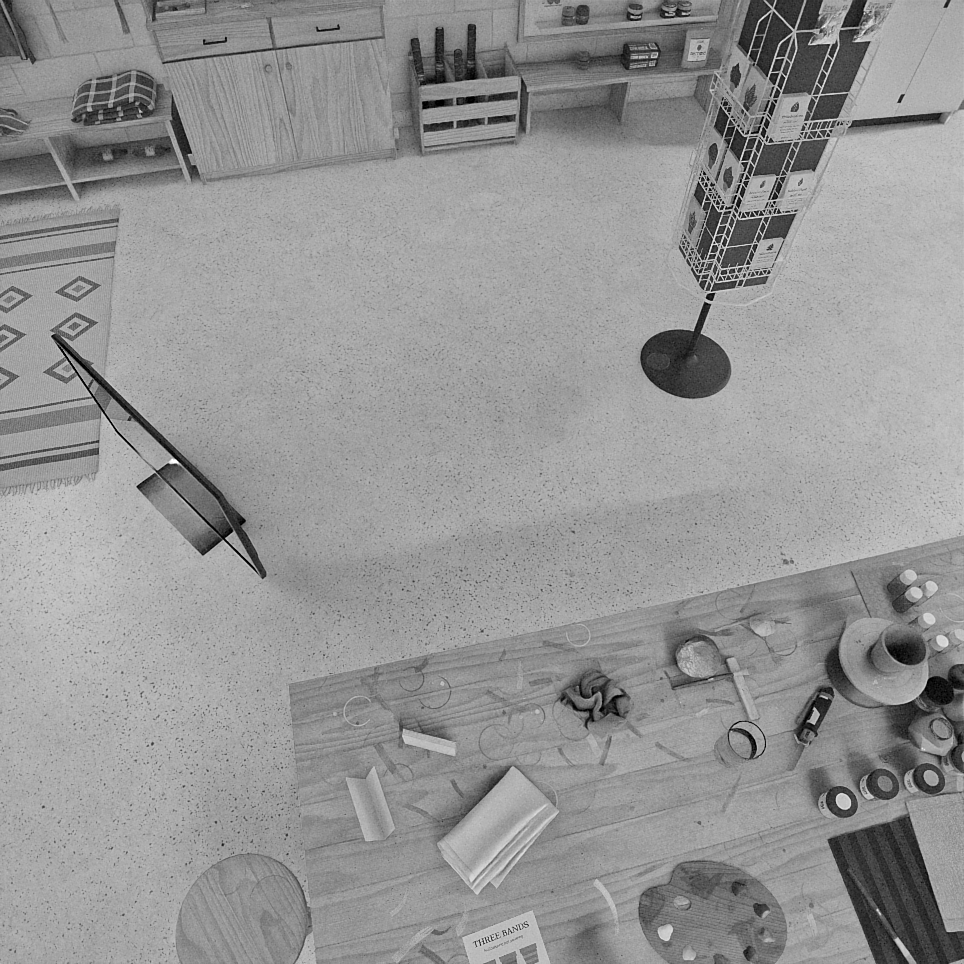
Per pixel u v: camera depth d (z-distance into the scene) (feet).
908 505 9.280
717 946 4.525
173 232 11.908
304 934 5.374
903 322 11.083
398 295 11.169
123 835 7.037
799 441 9.802
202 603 8.389
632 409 10.044
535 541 8.909
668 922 4.598
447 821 4.923
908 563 6.047
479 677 5.471
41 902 6.690
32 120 11.371
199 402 9.982
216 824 7.119
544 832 4.895
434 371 10.351
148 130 12.581
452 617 8.358
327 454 9.549
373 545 8.840
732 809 4.988
